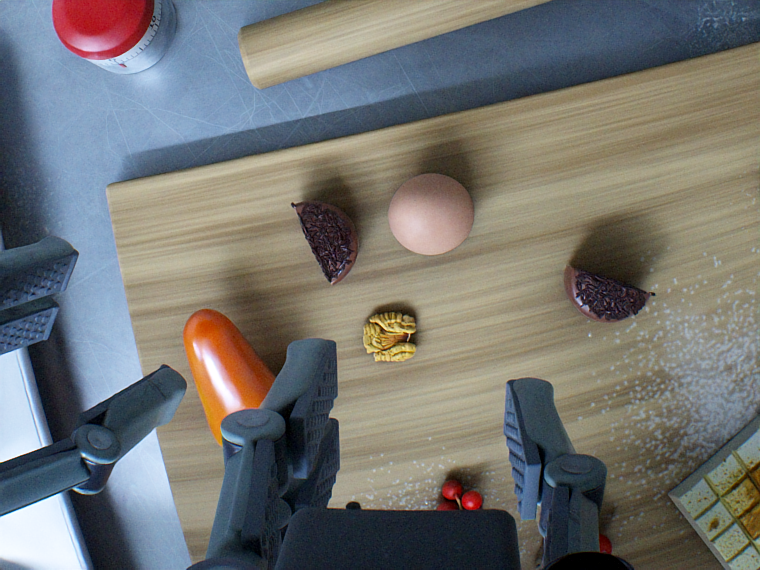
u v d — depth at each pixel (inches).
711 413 16.13
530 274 17.08
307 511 4.00
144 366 17.28
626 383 16.45
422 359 16.91
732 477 15.33
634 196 17.20
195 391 17.10
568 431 16.36
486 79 18.85
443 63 18.99
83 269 18.70
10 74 19.71
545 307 16.92
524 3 18.07
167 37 19.01
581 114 17.62
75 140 19.28
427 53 19.06
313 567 3.47
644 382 16.42
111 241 18.78
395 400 16.79
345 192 17.68
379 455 16.58
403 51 19.11
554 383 16.59
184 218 17.82
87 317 18.49
